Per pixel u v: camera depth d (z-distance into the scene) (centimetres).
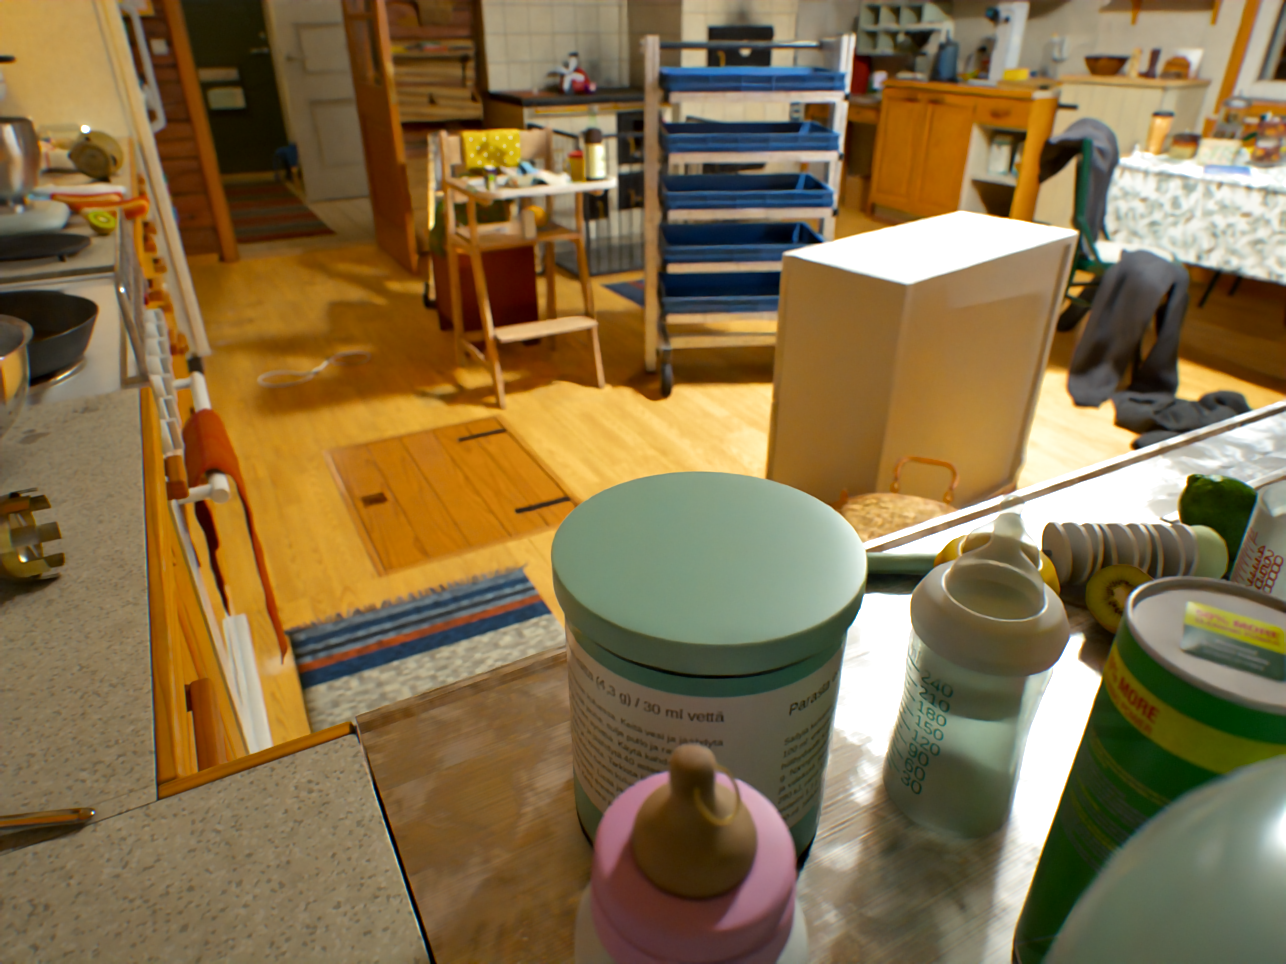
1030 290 218.3
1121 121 435.1
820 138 283.0
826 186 299.1
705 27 486.0
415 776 44.6
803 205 293.3
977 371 216.0
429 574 216.1
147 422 83.5
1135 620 28.0
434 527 236.2
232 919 37.5
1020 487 256.3
